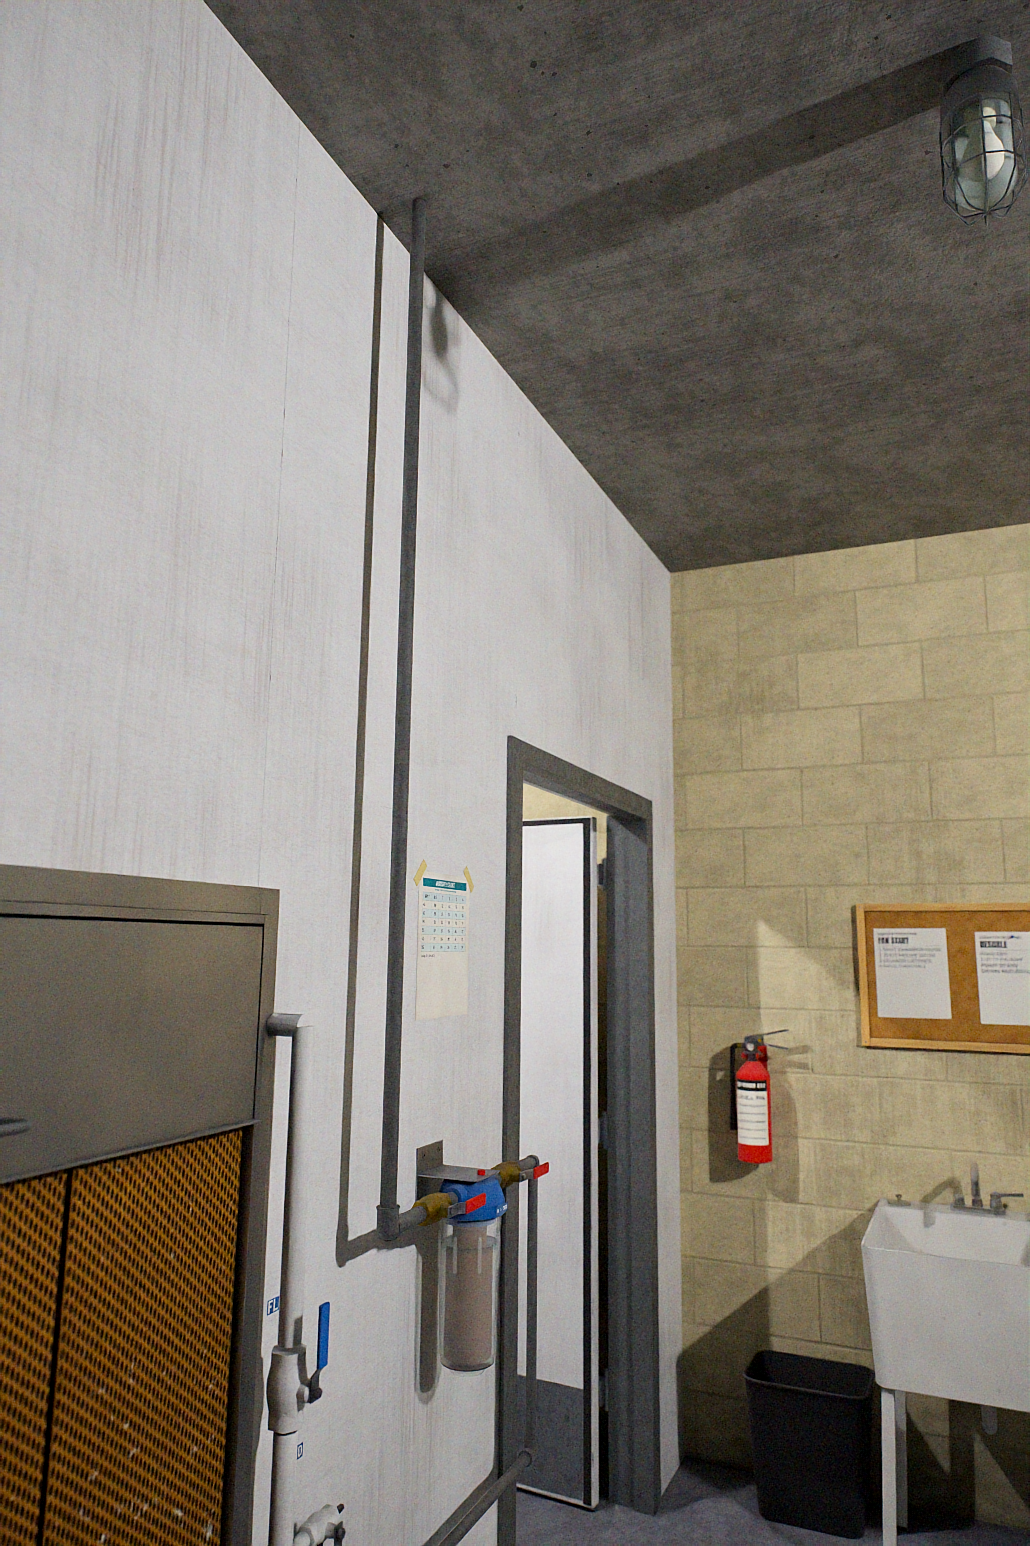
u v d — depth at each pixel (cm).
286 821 159.8
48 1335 112.6
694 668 375.0
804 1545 284.4
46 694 119.4
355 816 177.8
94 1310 118.5
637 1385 306.0
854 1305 320.2
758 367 248.4
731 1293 335.2
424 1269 189.9
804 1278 327.1
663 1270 324.6
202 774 142.9
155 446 138.3
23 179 120.9
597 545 308.0
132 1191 124.8
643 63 163.5
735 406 266.4
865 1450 290.7
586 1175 315.6
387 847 187.0
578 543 292.5
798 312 226.9
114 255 133.5
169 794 136.8
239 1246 142.2
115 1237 122.0
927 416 270.3
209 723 144.9
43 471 121.0
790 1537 288.2
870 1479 310.8
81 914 118.9
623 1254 315.4
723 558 369.8
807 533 346.9
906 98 169.7
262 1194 148.3
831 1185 328.4
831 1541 286.5
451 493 219.8
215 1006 138.7
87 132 130.5
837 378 252.8
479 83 167.6
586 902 330.0
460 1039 208.5
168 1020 130.5
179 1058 131.9
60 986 115.5
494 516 239.8
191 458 144.8
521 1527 291.7
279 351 165.6
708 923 357.8
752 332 234.4
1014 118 155.3
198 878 140.9
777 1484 296.0
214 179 153.2
